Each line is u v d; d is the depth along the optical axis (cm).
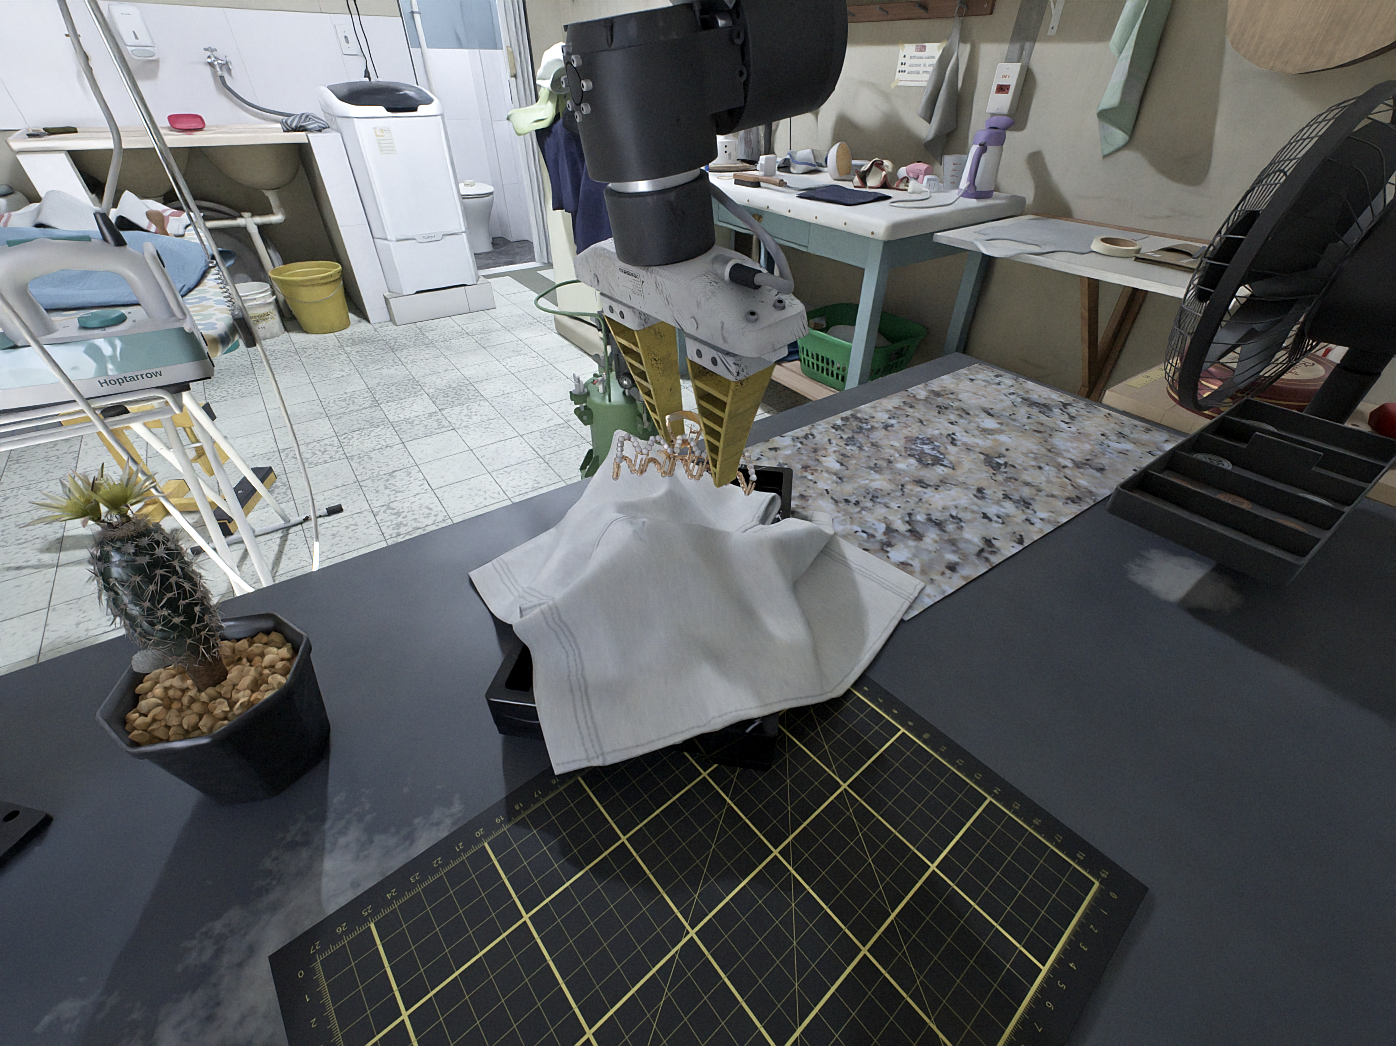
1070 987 24.1
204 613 27.0
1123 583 43.0
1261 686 36.0
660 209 26.4
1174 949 25.4
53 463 220.2
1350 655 37.9
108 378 65.0
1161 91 156.8
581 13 350.2
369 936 25.3
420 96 299.7
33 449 227.7
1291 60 131.4
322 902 26.5
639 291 29.9
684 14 23.0
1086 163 174.8
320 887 27.0
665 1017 23.2
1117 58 153.3
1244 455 47.4
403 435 238.4
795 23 24.7
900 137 217.6
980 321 216.2
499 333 328.2
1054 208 185.1
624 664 32.1
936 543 46.2
